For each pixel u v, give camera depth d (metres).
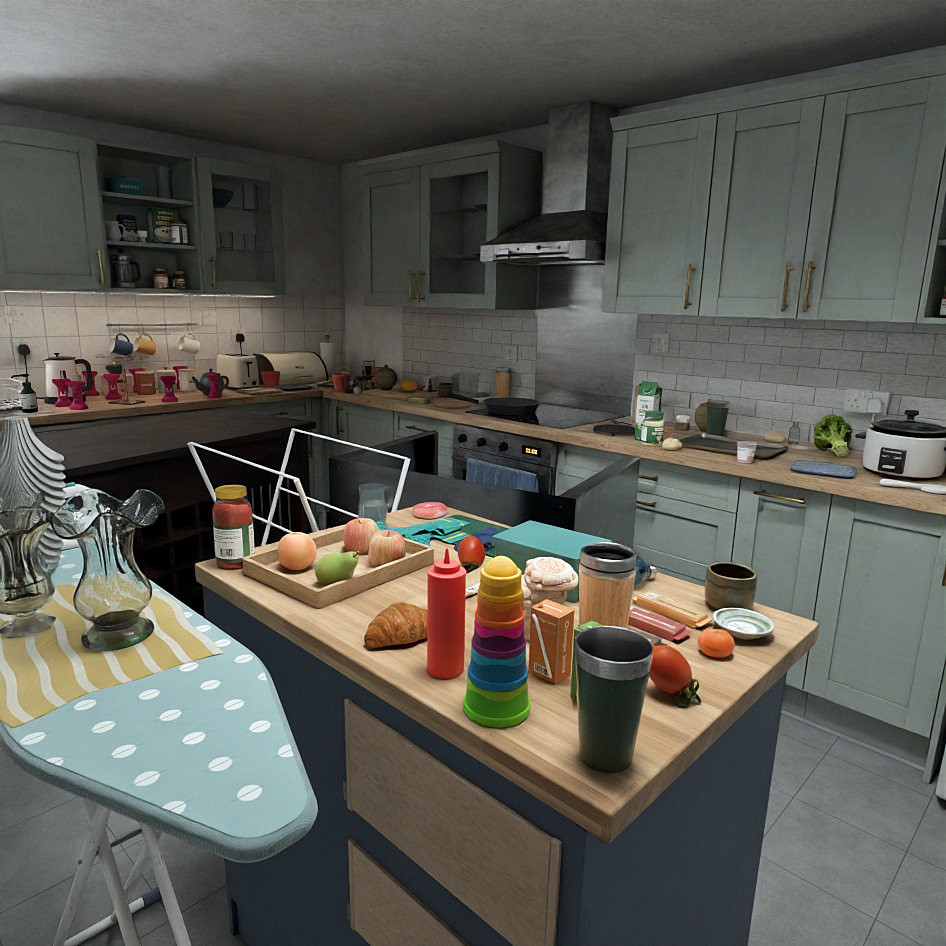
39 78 2.860
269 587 1.301
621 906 0.880
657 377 3.217
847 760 2.265
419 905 1.020
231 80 2.835
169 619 1.232
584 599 1.028
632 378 3.309
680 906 1.039
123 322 3.788
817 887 1.767
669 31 2.232
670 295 2.773
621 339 3.317
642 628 1.160
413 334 4.342
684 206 2.674
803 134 2.339
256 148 4.137
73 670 1.060
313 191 4.478
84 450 2.376
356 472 2.289
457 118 3.358
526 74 2.685
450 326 4.104
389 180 3.799
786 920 1.671
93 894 1.704
